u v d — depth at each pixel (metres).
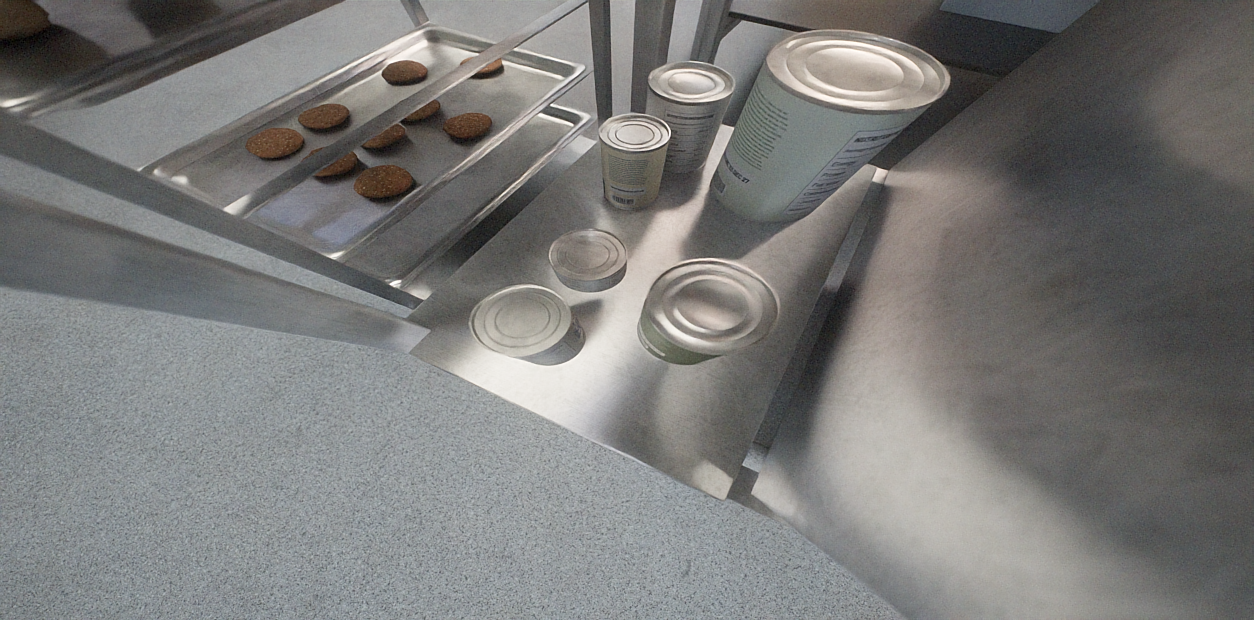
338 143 0.271
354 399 0.523
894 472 0.167
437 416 0.513
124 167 0.168
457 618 0.406
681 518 0.457
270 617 0.404
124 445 0.488
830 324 0.330
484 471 0.480
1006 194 0.218
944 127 0.375
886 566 0.143
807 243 0.395
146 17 0.220
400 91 0.474
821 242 0.396
